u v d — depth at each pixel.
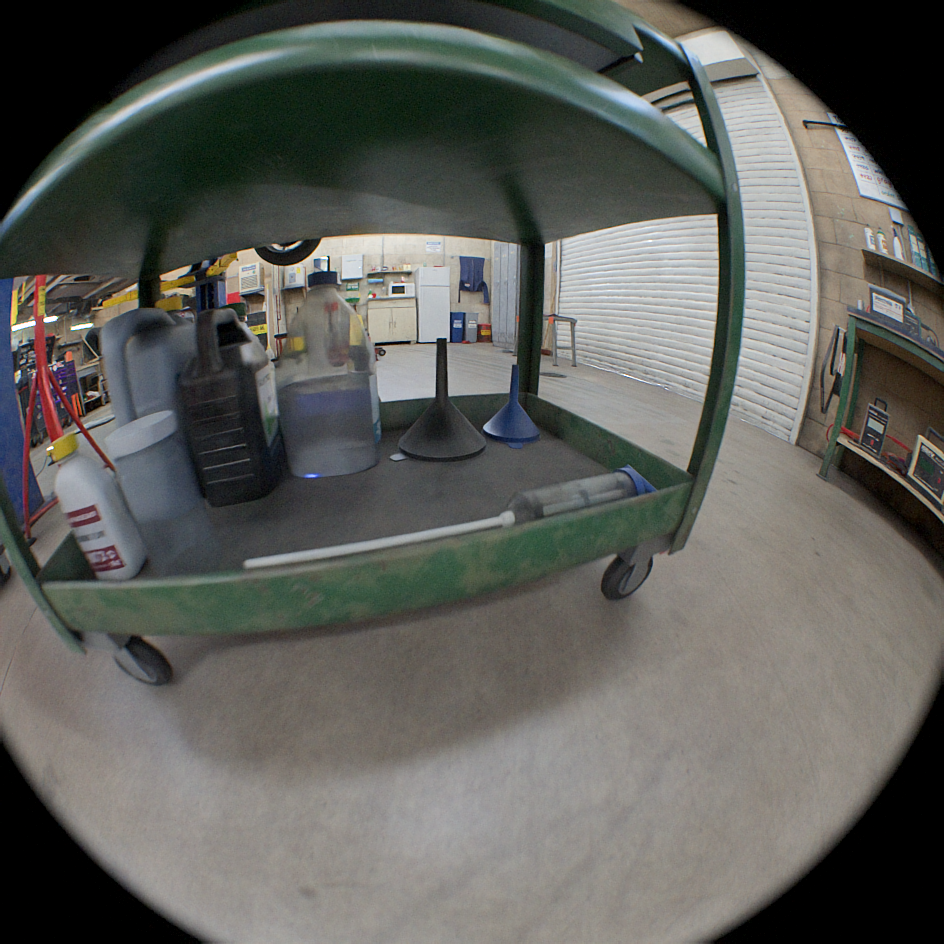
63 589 0.124
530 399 0.685
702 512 0.670
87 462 0.179
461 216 0.386
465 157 0.203
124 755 0.134
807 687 0.210
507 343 4.653
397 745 0.268
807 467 0.977
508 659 0.375
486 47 0.067
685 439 1.176
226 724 0.246
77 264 0.120
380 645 0.391
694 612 0.408
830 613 0.303
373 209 0.336
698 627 0.380
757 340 1.424
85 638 0.156
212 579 0.182
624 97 0.097
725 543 0.554
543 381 2.154
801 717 0.175
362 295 5.401
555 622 0.426
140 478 0.289
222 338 0.363
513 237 0.491
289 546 0.307
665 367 2.347
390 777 0.233
